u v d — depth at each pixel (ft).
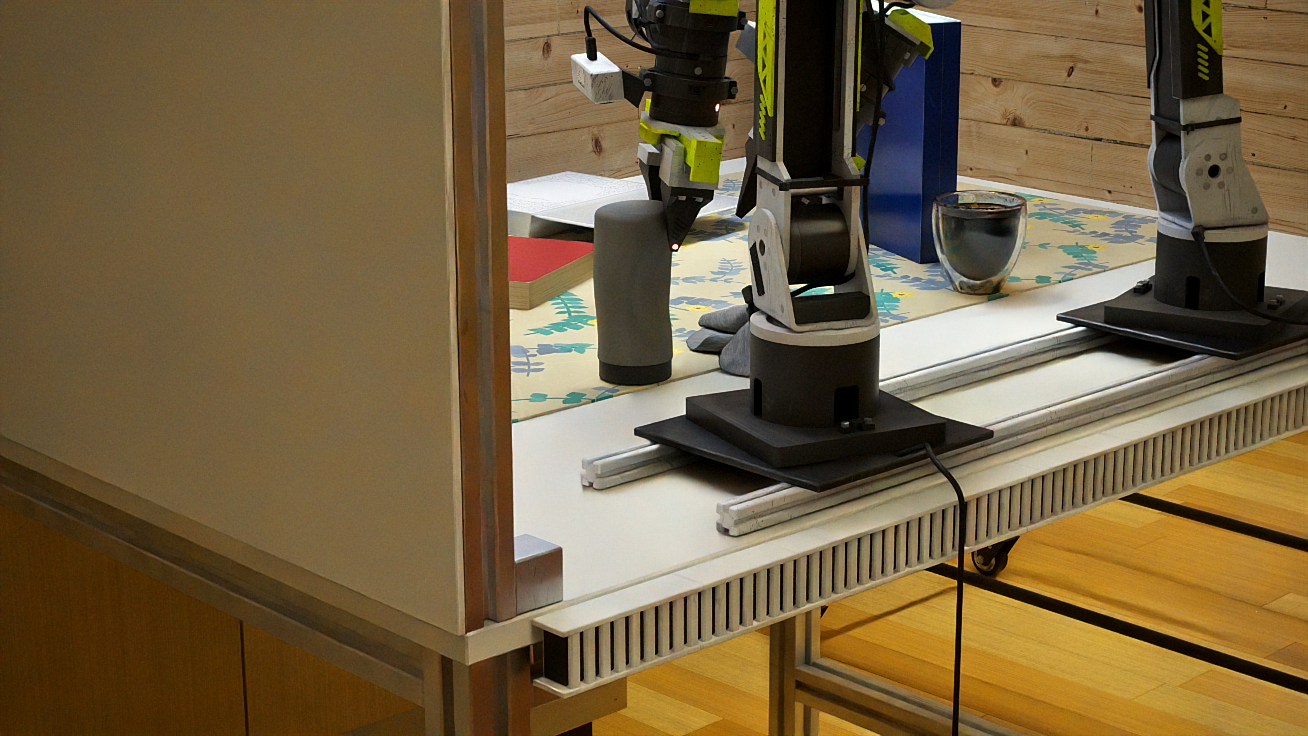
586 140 9.130
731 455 5.544
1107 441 5.967
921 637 12.564
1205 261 6.629
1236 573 13.472
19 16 5.537
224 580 5.481
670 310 7.209
